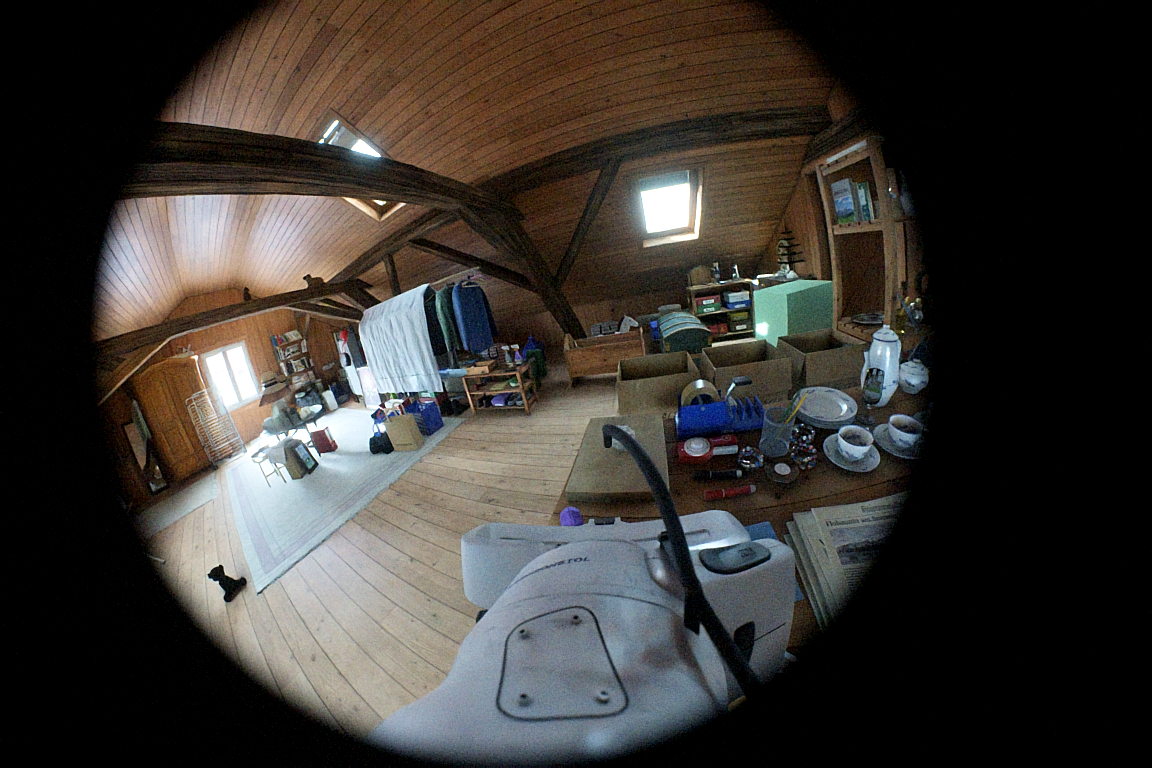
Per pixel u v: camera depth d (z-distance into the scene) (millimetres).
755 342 1052
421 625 728
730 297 2776
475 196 1875
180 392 2217
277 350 4304
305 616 678
